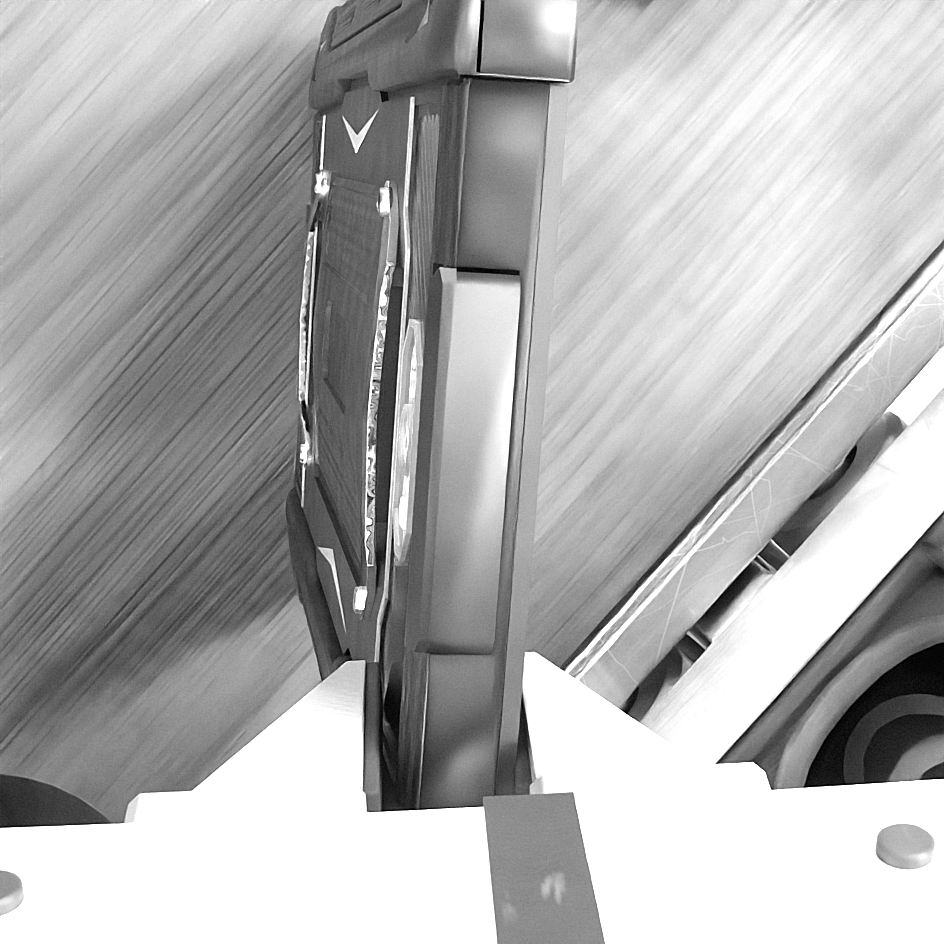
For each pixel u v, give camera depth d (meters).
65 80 0.411
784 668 0.421
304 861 0.175
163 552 0.435
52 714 0.438
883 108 0.444
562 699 0.229
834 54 0.439
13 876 0.172
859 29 0.439
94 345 0.423
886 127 0.445
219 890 0.172
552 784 0.200
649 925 0.165
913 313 0.458
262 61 0.418
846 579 0.420
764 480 0.460
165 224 0.421
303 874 0.174
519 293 0.208
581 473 0.449
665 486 0.453
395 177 0.254
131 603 0.436
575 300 0.440
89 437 0.427
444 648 0.215
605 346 0.444
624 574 0.455
